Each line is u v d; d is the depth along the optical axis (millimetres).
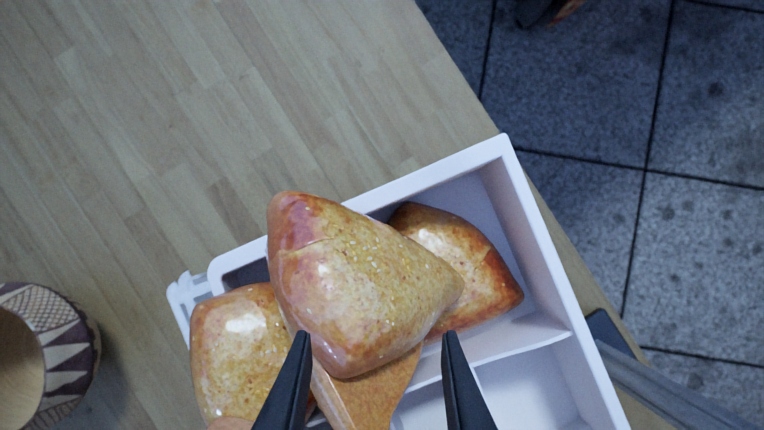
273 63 531
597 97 1315
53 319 434
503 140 260
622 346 519
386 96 531
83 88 531
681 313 1311
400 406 326
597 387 262
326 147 531
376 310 225
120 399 529
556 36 1315
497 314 307
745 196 1313
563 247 531
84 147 531
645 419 530
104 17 531
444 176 266
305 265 226
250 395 266
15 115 531
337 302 221
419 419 326
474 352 294
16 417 473
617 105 1315
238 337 266
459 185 326
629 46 1315
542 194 1312
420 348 265
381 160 531
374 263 235
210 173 531
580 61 1315
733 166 1313
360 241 239
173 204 530
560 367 325
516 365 326
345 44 532
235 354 265
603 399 260
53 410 430
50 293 453
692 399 352
